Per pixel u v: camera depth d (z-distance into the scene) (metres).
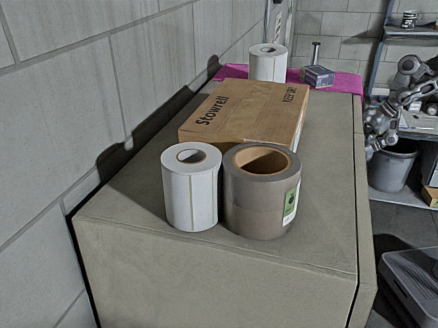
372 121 1.814
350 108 0.924
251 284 0.513
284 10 2.609
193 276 0.542
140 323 0.653
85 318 0.680
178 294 0.576
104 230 0.548
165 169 0.487
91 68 0.582
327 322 0.505
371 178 3.382
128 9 0.661
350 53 3.378
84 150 0.596
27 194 0.492
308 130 0.818
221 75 1.147
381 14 3.152
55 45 0.501
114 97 0.657
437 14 3.047
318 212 0.567
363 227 0.545
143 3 0.708
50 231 0.548
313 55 2.141
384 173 3.245
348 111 0.908
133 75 0.710
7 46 0.430
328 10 3.251
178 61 0.911
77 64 0.549
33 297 0.537
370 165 3.371
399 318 2.451
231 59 1.404
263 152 0.542
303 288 0.486
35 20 0.463
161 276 0.565
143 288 0.596
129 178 0.651
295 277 0.480
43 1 0.472
